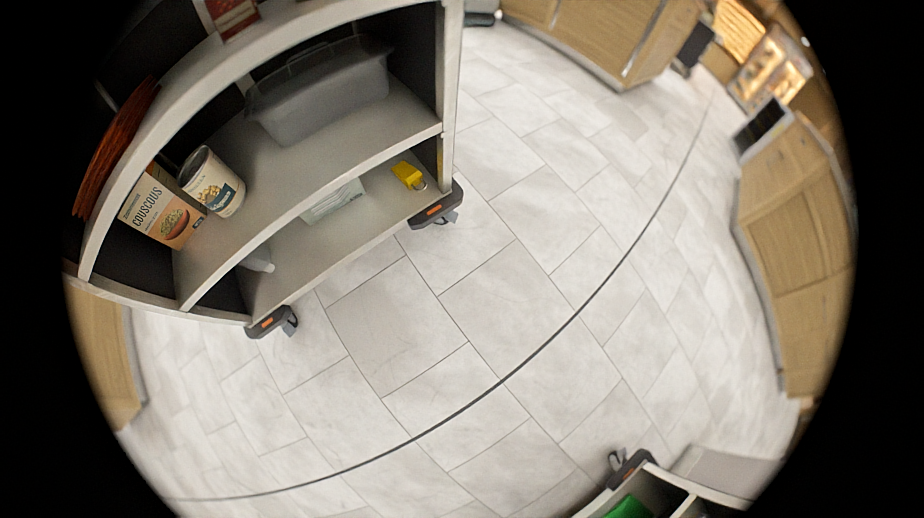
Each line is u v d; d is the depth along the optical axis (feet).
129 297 0.331
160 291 0.595
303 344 1.827
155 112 0.268
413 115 1.204
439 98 1.062
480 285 2.169
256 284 1.516
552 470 1.475
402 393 1.762
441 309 2.068
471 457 1.549
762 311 2.100
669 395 1.724
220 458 0.994
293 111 1.214
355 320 1.970
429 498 1.325
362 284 2.097
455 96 1.060
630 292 2.208
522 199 2.531
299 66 1.345
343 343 1.880
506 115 3.023
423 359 1.893
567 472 1.452
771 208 1.610
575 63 3.964
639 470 1.029
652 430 1.563
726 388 1.622
